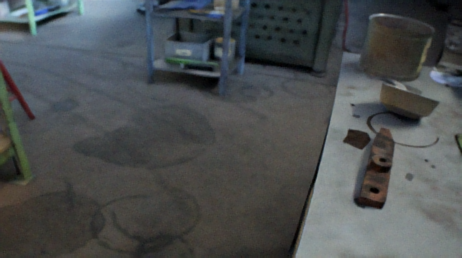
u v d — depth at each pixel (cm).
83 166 165.1
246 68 252.5
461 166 48.7
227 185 155.4
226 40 195.8
